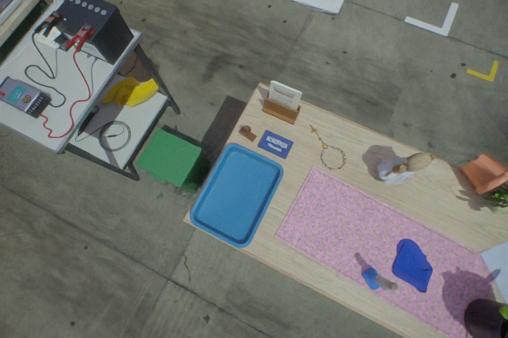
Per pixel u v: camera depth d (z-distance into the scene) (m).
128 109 1.553
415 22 1.943
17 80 1.078
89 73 1.077
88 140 1.510
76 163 1.741
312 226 0.896
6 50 1.176
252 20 1.990
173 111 1.817
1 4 1.098
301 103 1.017
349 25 1.954
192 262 1.565
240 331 1.466
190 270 1.554
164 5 2.048
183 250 1.586
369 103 1.791
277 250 0.883
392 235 0.881
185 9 2.033
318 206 0.912
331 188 0.927
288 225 0.899
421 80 1.824
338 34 1.937
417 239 0.876
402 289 0.839
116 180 1.705
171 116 1.808
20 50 1.115
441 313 0.819
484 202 0.904
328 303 1.489
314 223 0.898
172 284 1.537
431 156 0.794
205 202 0.927
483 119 1.740
